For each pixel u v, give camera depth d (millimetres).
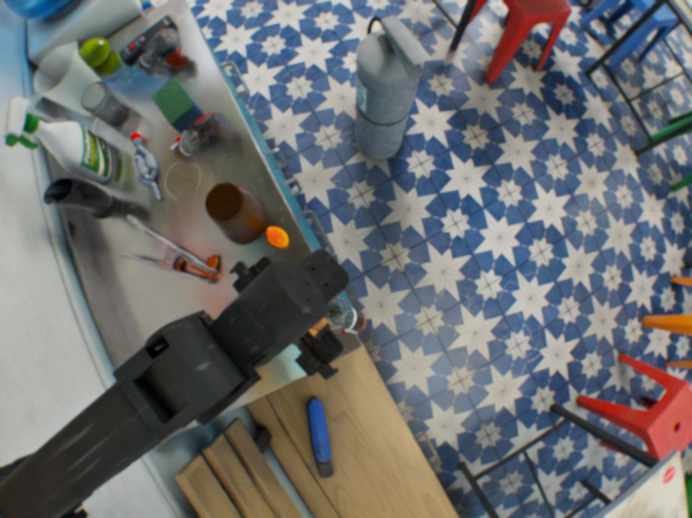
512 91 1541
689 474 1316
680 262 1440
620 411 1135
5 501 170
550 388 1413
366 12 1600
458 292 1465
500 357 1434
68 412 416
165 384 216
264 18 1614
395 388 1436
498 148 1517
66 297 533
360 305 1471
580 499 1348
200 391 217
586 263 1458
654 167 1489
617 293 1440
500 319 1449
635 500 665
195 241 638
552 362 1423
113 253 641
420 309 1463
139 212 646
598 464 1363
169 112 630
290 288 272
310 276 347
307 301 280
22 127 414
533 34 1571
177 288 631
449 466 1396
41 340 432
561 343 1430
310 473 983
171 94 634
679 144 1497
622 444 905
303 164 1532
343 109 1551
